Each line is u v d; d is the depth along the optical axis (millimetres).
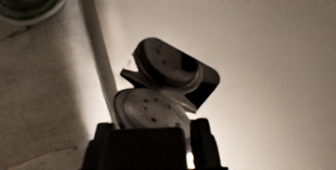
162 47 260
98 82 413
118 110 238
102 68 402
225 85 422
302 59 427
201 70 267
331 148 444
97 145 211
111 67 408
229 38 417
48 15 376
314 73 431
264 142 434
